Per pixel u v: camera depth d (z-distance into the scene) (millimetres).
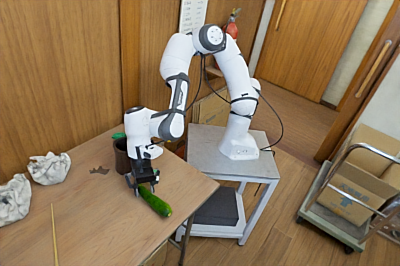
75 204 921
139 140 883
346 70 3172
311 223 1909
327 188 1743
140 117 864
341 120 2198
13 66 808
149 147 905
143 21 1165
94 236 836
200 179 1113
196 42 955
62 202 918
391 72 1716
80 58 1000
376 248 1797
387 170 1829
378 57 1775
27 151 1003
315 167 2444
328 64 3221
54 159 954
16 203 802
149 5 1145
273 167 1289
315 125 3073
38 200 907
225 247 1665
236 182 2148
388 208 1919
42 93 940
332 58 3158
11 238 781
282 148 2610
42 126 1007
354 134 1947
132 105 1375
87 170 1058
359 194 1606
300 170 2379
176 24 1356
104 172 1060
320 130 2998
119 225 883
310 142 2768
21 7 743
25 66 840
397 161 1227
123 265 775
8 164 960
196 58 1676
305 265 1630
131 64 1221
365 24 2822
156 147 918
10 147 934
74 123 1135
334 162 2102
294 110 3292
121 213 923
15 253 747
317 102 3536
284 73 3655
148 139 912
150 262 1278
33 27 800
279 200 2053
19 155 982
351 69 3129
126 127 874
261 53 2263
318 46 3199
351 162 2043
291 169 2373
